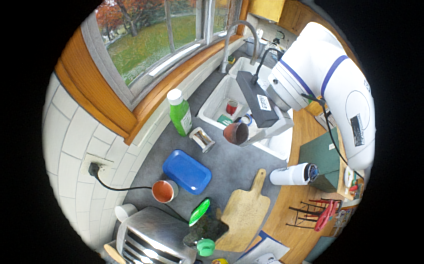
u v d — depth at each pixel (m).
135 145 0.308
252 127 0.676
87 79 0.075
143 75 0.278
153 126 0.371
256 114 0.148
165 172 0.366
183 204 0.331
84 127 0.106
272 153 0.435
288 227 0.810
